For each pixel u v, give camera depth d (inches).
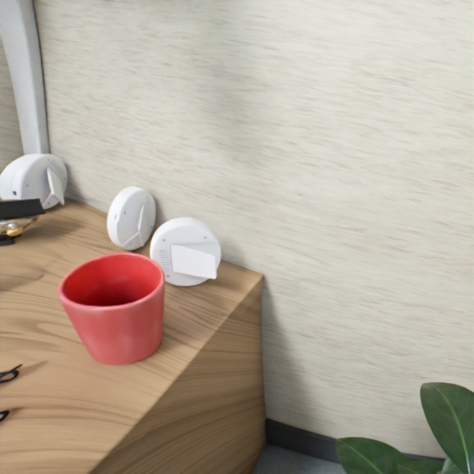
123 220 17.05
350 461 12.30
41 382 9.97
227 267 20.33
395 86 17.94
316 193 19.48
